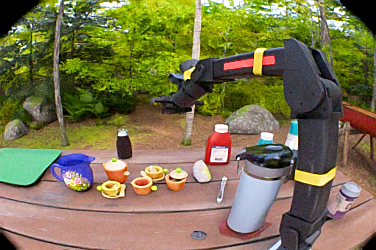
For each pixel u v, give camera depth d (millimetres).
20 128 2586
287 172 297
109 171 537
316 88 185
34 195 435
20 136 2644
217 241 355
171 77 545
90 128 3280
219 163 718
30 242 253
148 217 430
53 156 708
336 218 370
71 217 385
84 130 3158
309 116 242
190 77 441
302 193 239
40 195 443
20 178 502
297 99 213
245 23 4609
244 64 301
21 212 344
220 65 354
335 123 212
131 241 341
